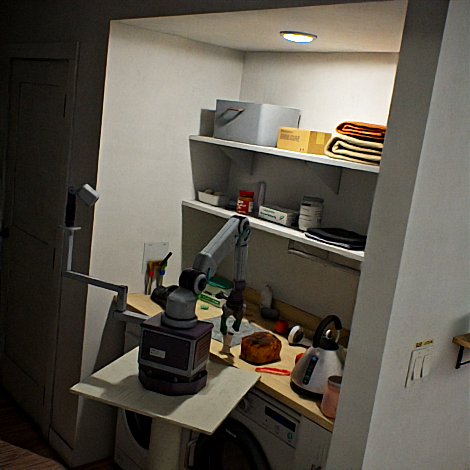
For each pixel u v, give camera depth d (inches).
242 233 86.68
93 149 112.46
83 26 113.78
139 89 113.13
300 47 108.94
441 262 69.09
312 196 114.26
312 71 113.23
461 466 85.95
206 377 82.69
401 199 63.28
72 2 116.76
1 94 145.61
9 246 145.20
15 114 139.78
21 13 135.12
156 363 79.50
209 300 122.05
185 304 79.04
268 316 116.35
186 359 77.77
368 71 103.80
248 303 126.13
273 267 122.73
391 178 64.11
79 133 116.39
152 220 121.85
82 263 117.24
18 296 142.75
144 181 118.51
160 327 78.59
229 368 89.83
